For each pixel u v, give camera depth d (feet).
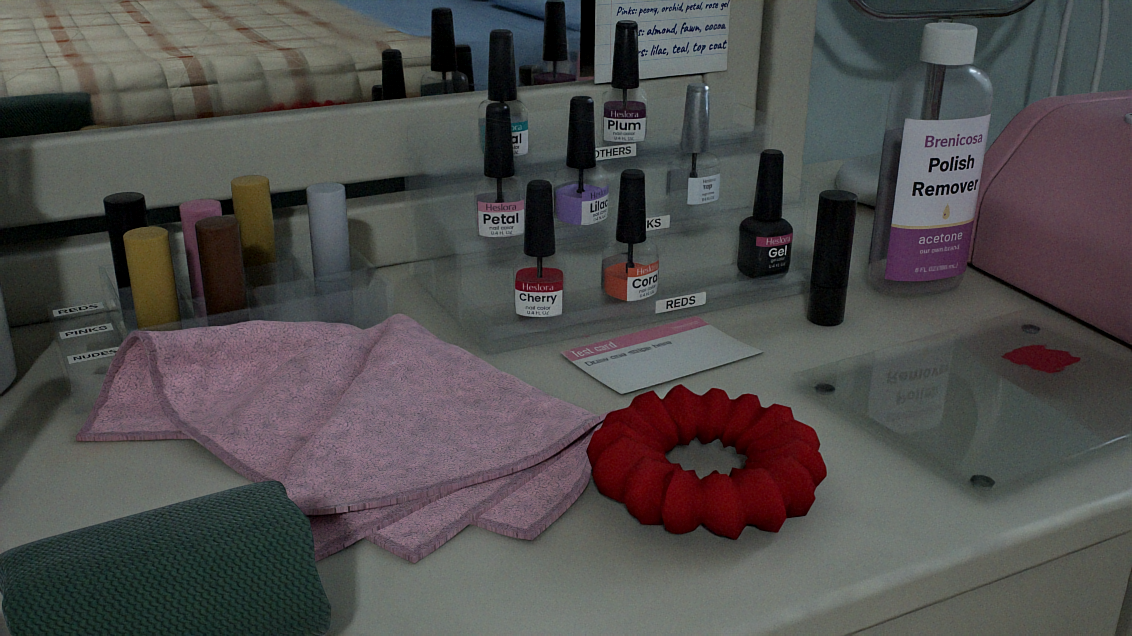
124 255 1.870
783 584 1.318
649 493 1.378
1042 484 1.523
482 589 1.307
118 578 1.045
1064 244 2.011
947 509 1.465
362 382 1.695
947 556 1.374
